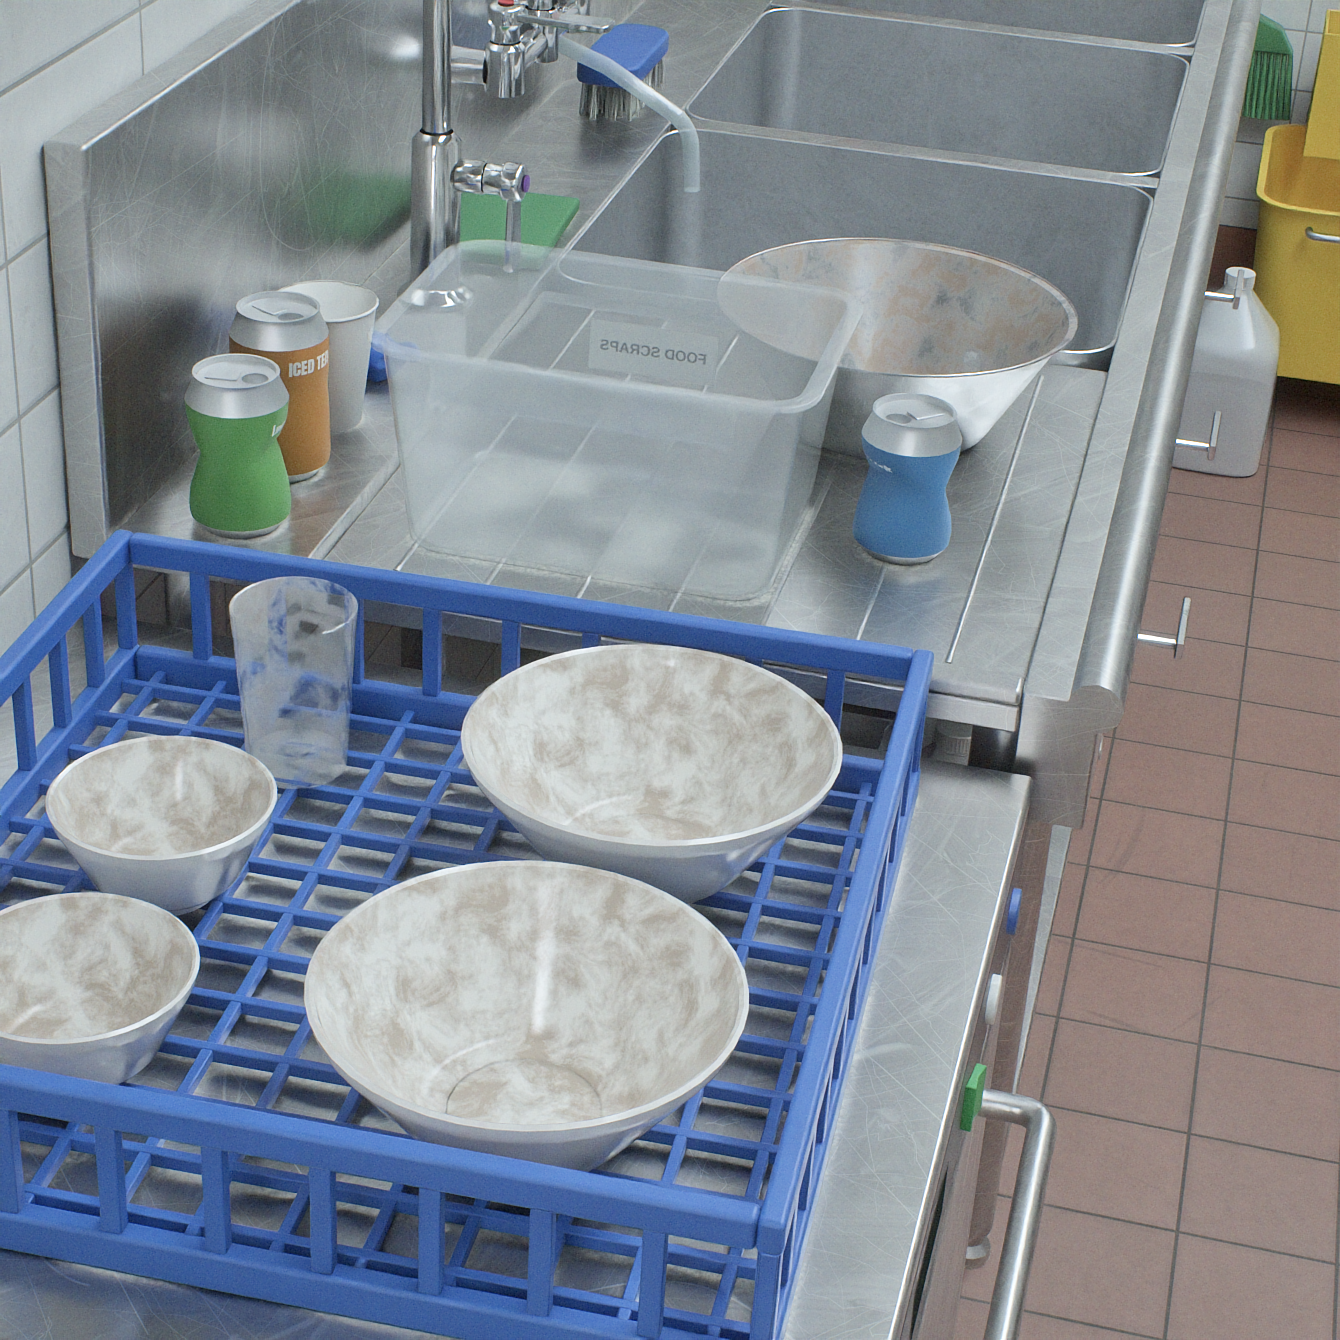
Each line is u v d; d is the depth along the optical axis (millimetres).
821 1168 1211
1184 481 3929
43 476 1619
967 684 1555
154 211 1643
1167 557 3704
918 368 1961
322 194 1936
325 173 1934
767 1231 1061
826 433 1832
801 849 1478
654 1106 1123
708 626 1496
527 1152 1127
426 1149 1087
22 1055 1188
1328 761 3237
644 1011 1252
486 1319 1119
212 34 1737
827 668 1492
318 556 1665
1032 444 1885
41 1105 1114
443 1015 1259
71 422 1624
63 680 1493
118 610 1579
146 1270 1149
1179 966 2842
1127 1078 2667
